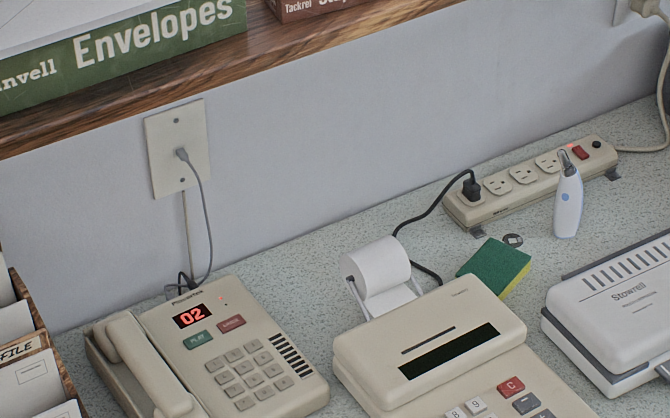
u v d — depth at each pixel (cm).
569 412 136.0
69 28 99.2
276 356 141.5
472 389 138.2
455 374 138.3
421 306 143.3
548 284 154.5
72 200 140.3
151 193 145.7
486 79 164.1
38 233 140.6
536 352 146.6
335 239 160.3
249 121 147.0
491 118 169.2
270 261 157.5
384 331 140.6
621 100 181.7
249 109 146.0
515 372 140.0
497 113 169.2
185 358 141.4
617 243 159.7
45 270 144.2
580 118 179.2
